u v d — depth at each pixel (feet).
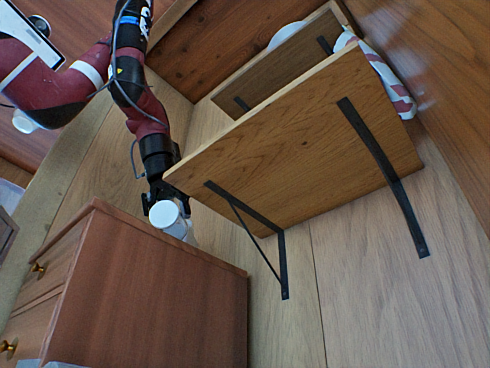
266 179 1.755
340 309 1.589
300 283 1.866
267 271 2.109
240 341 1.766
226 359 1.613
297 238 2.080
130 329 1.267
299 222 2.124
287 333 1.732
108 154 3.242
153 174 2.104
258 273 2.157
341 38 2.069
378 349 1.335
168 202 1.934
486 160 0.614
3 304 1.841
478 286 1.173
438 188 1.542
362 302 1.524
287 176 1.733
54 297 1.167
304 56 2.334
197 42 4.268
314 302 1.725
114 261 1.366
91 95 2.402
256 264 2.219
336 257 1.786
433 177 1.595
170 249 1.679
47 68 2.095
